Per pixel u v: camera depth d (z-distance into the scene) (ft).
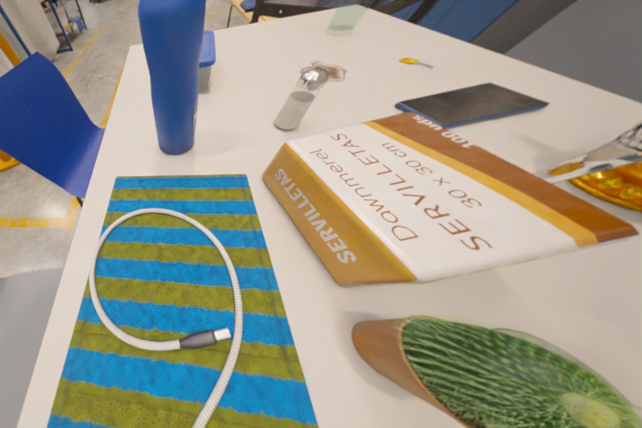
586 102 0.762
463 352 0.284
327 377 0.440
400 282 0.381
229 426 0.412
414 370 0.334
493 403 0.257
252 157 0.872
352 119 0.913
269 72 1.299
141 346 0.503
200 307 0.549
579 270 0.478
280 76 1.246
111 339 0.538
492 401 0.258
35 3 8.308
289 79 1.208
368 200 0.445
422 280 0.353
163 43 0.532
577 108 0.752
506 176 0.427
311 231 0.576
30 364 1.309
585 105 0.754
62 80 2.192
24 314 1.506
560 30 1.477
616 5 1.304
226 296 0.554
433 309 0.479
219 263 0.611
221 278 0.584
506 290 0.478
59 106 2.173
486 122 0.782
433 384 0.315
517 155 0.679
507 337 0.271
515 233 0.362
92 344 0.539
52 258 3.251
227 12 10.206
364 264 0.438
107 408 0.458
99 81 7.450
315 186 0.524
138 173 0.929
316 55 1.334
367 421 0.395
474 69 0.984
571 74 1.462
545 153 0.667
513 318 0.448
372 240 0.411
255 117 1.039
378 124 0.578
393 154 0.507
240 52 1.565
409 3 2.340
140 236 0.713
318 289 0.541
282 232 0.651
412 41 1.241
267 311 0.518
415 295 0.500
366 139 0.551
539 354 0.247
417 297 0.497
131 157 1.007
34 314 1.495
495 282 0.490
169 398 0.452
